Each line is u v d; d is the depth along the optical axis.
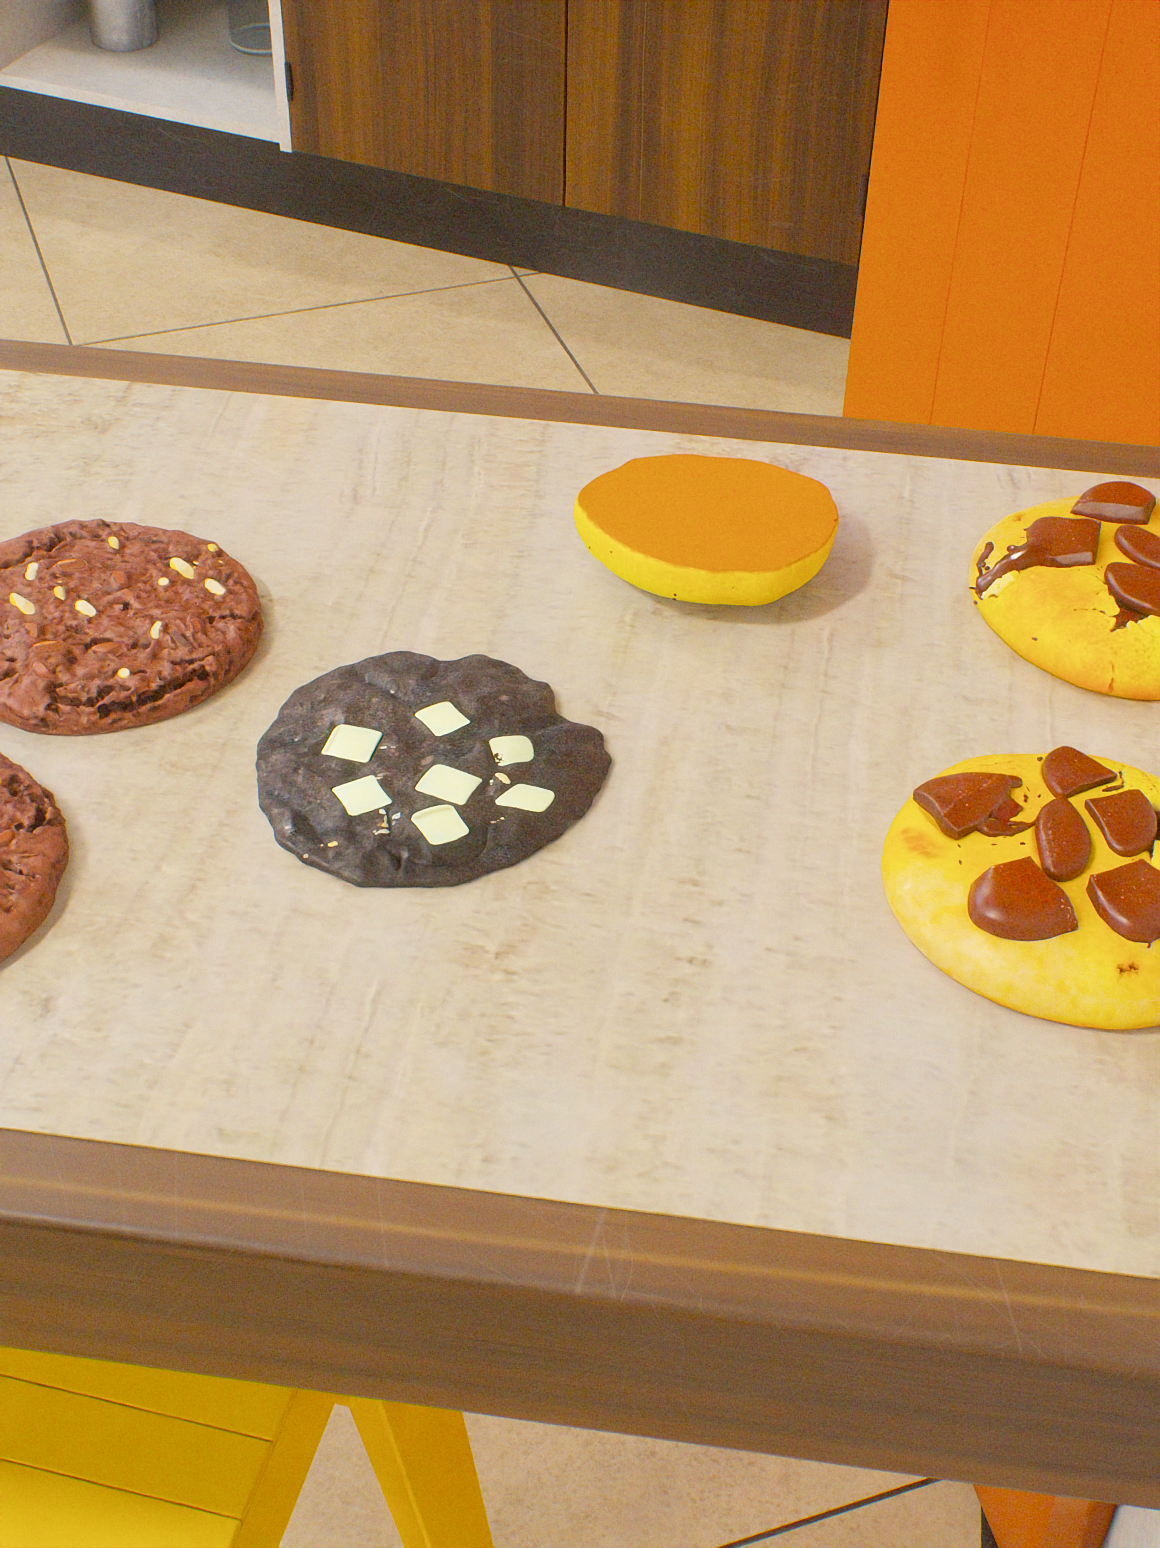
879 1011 0.481
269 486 0.635
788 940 0.497
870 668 0.575
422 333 2.765
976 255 1.212
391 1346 0.445
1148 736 0.555
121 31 3.059
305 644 0.578
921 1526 1.515
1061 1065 0.470
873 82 2.506
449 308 2.816
